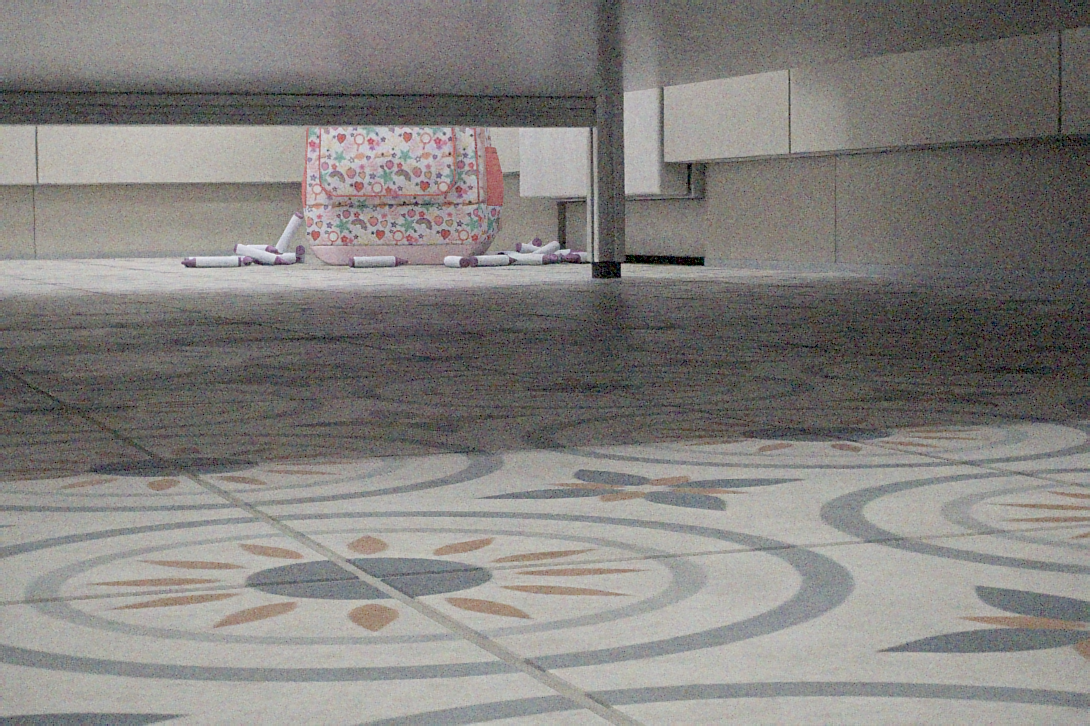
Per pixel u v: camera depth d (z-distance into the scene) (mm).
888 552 488
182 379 1039
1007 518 539
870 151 2607
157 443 744
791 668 365
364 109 2483
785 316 1599
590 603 429
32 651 387
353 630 404
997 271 2395
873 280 2411
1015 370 1042
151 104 2386
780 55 1930
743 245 3008
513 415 833
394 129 3369
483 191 3421
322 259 3444
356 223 3431
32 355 1240
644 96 3137
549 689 352
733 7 1474
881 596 433
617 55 1909
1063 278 2274
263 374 1066
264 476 645
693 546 500
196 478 647
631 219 3417
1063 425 770
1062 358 1115
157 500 592
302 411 861
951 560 476
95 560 489
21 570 476
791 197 2865
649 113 3122
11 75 2072
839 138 2598
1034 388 931
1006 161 2373
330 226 3438
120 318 1692
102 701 346
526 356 1179
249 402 906
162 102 2390
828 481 618
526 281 2518
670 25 1610
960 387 941
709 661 372
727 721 328
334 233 3437
